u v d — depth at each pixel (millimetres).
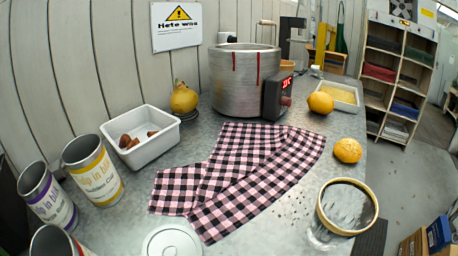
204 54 638
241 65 430
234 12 699
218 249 187
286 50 985
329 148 384
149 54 454
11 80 123
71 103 291
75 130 311
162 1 420
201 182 280
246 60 424
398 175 1230
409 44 1334
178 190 275
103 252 139
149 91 491
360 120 502
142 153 308
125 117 402
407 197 965
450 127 1864
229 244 195
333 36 1532
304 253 175
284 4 1072
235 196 273
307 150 379
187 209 241
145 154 315
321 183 292
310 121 499
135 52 418
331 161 344
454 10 674
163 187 278
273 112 471
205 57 647
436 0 847
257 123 486
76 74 288
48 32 193
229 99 480
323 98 500
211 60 470
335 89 733
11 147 130
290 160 353
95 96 348
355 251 710
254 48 592
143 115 451
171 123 402
